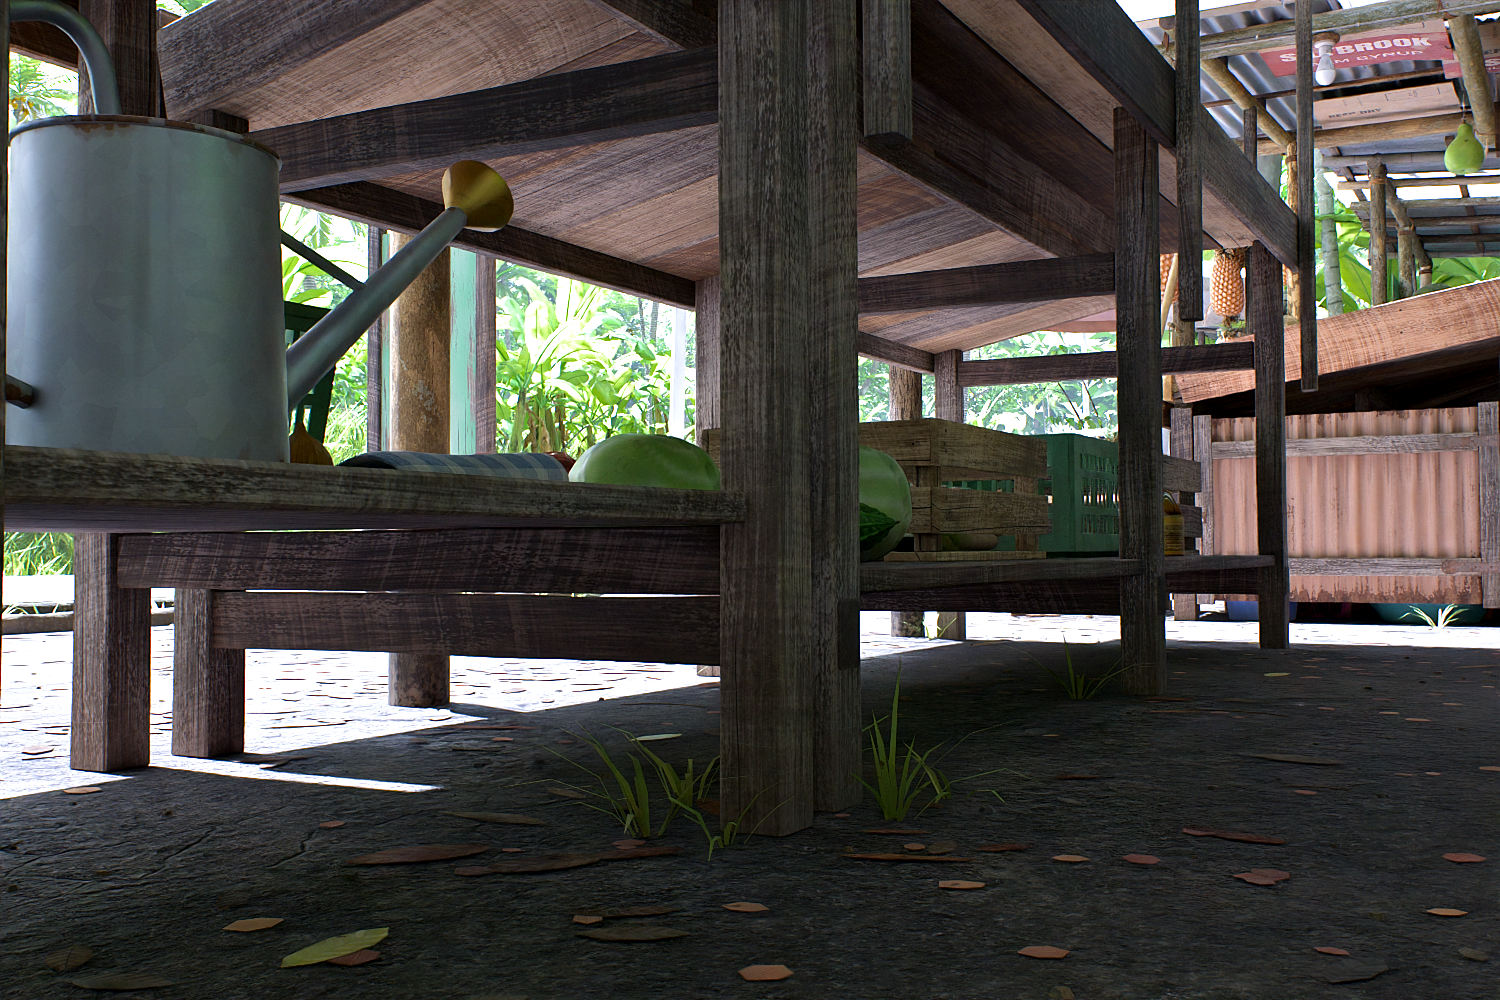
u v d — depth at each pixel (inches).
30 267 32.09
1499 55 227.77
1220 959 31.06
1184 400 174.73
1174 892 37.07
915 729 70.57
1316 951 31.67
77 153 31.94
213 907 36.05
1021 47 77.93
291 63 60.44
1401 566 163.18
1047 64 80.70
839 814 47.66
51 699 87.72
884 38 47.69
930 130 85.33
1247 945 32.14
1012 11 72.72
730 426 45.41
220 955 31.77
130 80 60.05
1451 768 57.73
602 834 44.89
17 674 106.07
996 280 91.86
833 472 48.76
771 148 45.02
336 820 47.54
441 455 41.34
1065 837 44.12
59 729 72.75
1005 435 81.41
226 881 38.88
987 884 37.99
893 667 107.53
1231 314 236.49
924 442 73.08
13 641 146.00
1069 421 531.11
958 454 75.05
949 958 31.16
